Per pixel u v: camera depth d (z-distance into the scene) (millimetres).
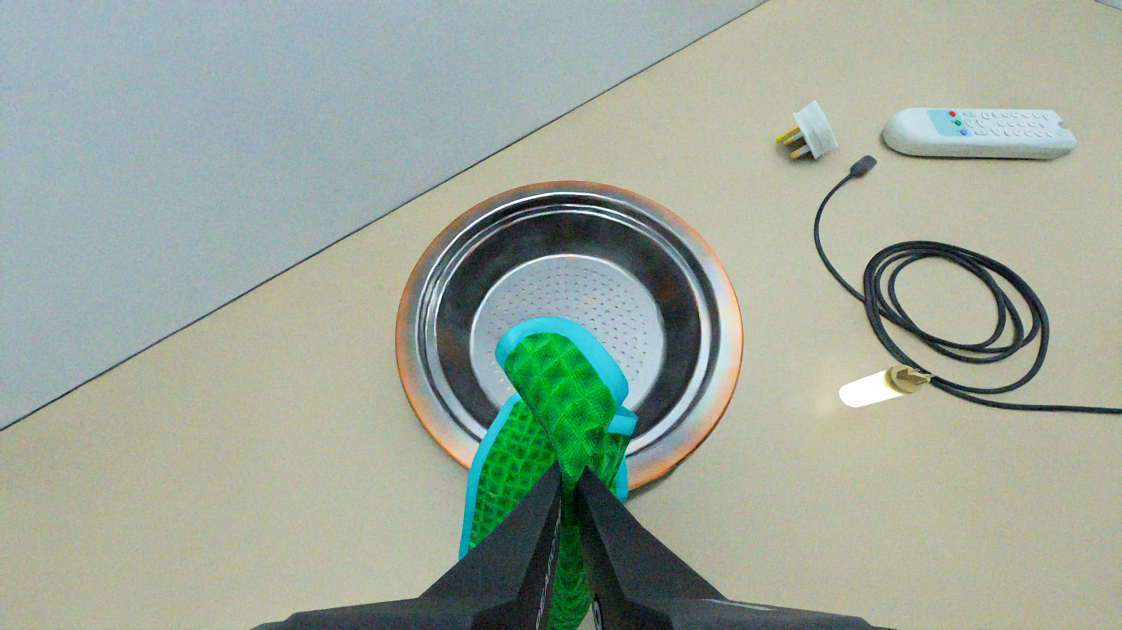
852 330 309
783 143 405
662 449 221
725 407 231
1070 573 234
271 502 264
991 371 291
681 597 59
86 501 267
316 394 297
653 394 285
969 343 301
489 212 304
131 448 283
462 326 310
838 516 251
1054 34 477
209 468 275
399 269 347
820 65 463
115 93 205
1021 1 512
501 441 227
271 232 316
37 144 201
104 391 303
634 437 238
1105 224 348
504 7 305
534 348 119
